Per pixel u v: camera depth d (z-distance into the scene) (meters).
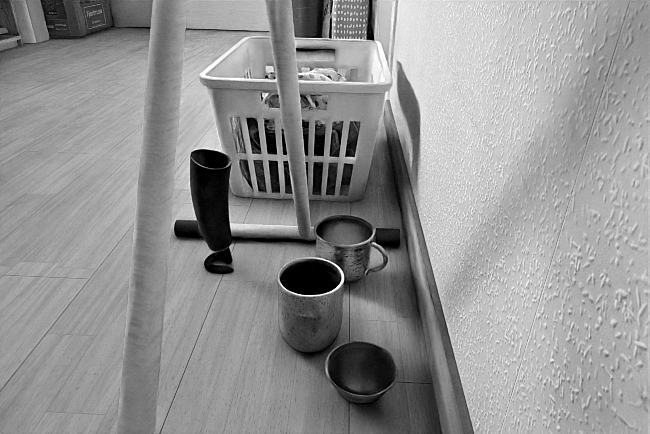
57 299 0.674
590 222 0.248
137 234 0.297
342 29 2.186
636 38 0.216
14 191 0.961
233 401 0.530
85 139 1.224
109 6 2.763
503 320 0.371
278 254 0.785
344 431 0.500
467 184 0.494
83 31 2.502
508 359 0.357
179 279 0.721
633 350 0.208
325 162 0.908
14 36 2.241
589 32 0.258
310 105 0.928
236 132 1.040
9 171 1.044
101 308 0.660
